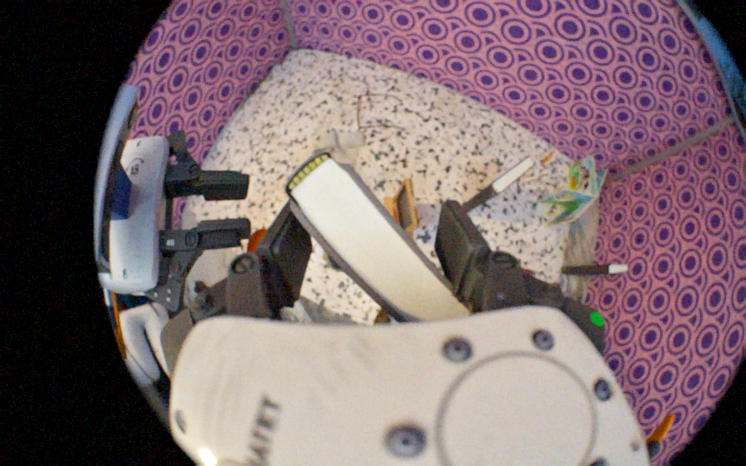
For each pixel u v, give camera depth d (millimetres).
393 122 660
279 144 560
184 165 66
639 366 316
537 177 679
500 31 441
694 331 180
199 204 444
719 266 160
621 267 501
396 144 646
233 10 198
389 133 649
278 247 58
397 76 706
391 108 670
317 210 77
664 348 262
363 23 519
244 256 51
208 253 431
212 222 79
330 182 79
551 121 688
